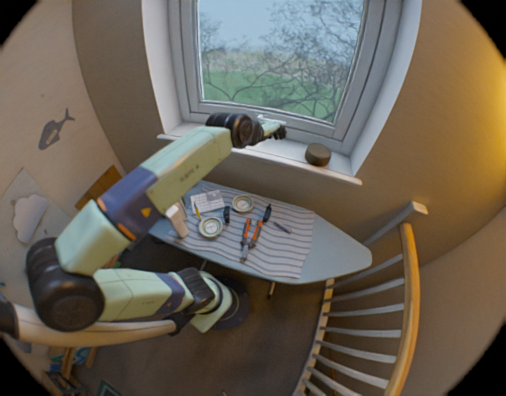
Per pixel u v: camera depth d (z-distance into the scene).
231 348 0.915
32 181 0.435
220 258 0.600
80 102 0.632
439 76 0.199
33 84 0.248
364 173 0.582
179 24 0.432
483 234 0.359
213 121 0.291
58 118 0.522
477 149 0.234
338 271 0.569
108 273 0.190
